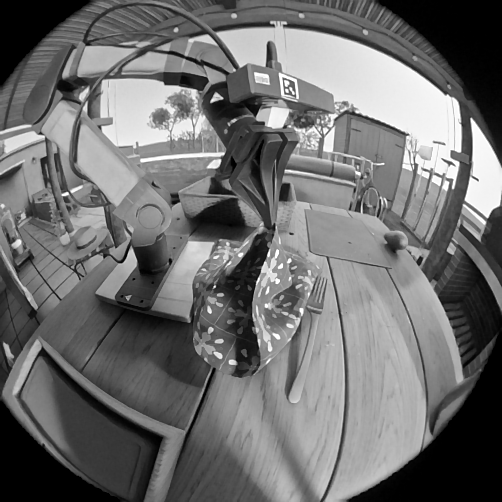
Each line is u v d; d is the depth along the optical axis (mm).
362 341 179
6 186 1770
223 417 118
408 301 216
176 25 371
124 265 300
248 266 262
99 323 200
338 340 189
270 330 176
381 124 2179
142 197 202
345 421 91
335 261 341
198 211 483
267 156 158
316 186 2144
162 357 176
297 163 1805
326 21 225
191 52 116
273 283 209
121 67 101
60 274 1234
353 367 149
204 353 176
